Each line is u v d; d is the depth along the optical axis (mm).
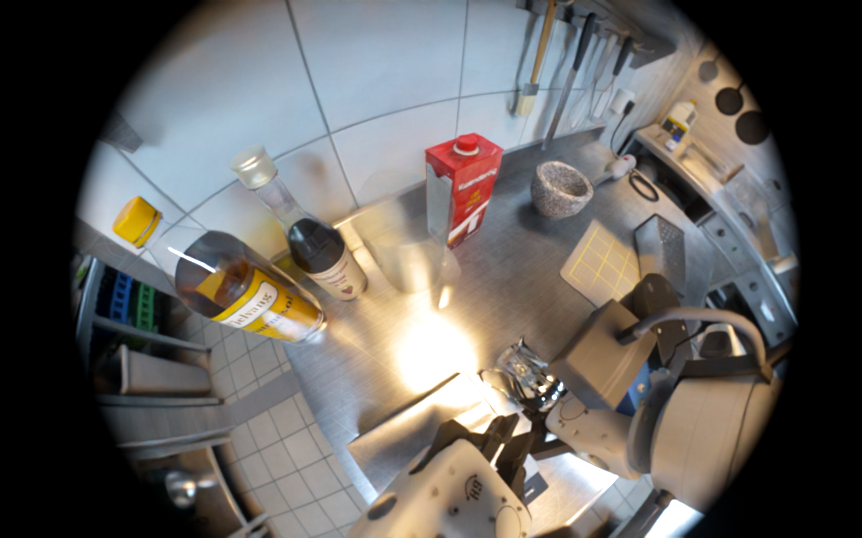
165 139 97
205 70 84
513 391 283
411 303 344
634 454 84
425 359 305
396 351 309
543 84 312
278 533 581
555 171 407
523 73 272
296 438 887
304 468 812
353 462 231
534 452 156
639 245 396
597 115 515
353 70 166
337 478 807
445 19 155
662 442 65
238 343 1105
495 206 446
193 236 182
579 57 243
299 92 154
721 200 599
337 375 289
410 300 346
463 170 227
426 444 217
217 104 112
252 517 599
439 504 79
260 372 1037
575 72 275
